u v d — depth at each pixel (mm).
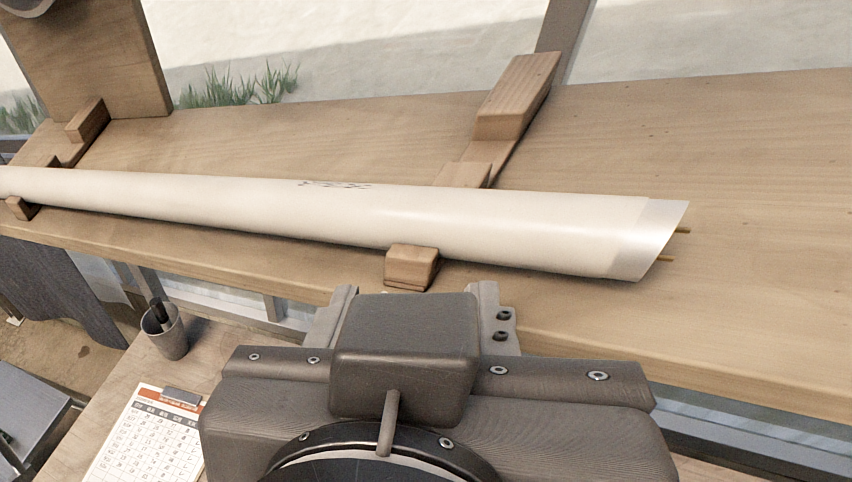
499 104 245
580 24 436
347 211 244
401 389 107
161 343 760
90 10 391
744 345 174
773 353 169
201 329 819
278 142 349
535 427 103
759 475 719
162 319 736
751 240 188
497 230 203
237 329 782
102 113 477
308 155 328
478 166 234
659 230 171
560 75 474
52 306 1673
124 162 437
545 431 102
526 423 105
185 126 418
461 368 97
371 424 106
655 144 223
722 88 220
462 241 215
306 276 281
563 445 98
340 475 94
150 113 448
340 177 305
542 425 103
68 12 406
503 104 244
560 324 206
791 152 196
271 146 351
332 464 97
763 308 177
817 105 199
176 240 351
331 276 273
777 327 172
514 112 239
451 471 96
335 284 269
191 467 697
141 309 1632
